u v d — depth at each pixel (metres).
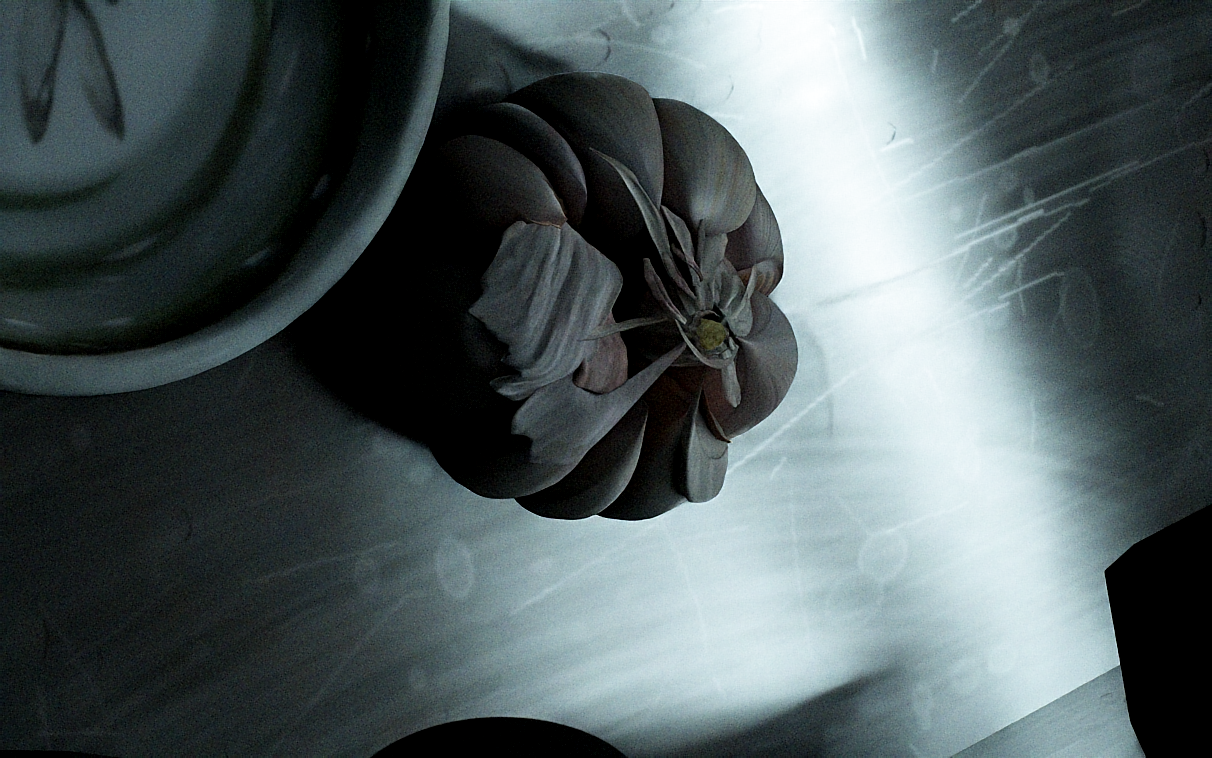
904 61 0.411
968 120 0.418
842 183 0.406
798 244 0.402
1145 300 0.440
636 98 0.357
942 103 0.415
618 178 0.352
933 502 0.419
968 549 0.423
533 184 0.347
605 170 0.353
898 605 0.416
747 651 0.401
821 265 0.405
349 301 0.363
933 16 0.413
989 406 0.423
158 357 0.323
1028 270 0.426
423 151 0.368
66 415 0.343
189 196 0.338
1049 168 0.427
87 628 0.346
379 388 0.366
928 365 0.417
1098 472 0.436
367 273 0.364
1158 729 0.164
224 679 0.357
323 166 0.341
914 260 0.414
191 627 0.354
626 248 0.376
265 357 0.357
